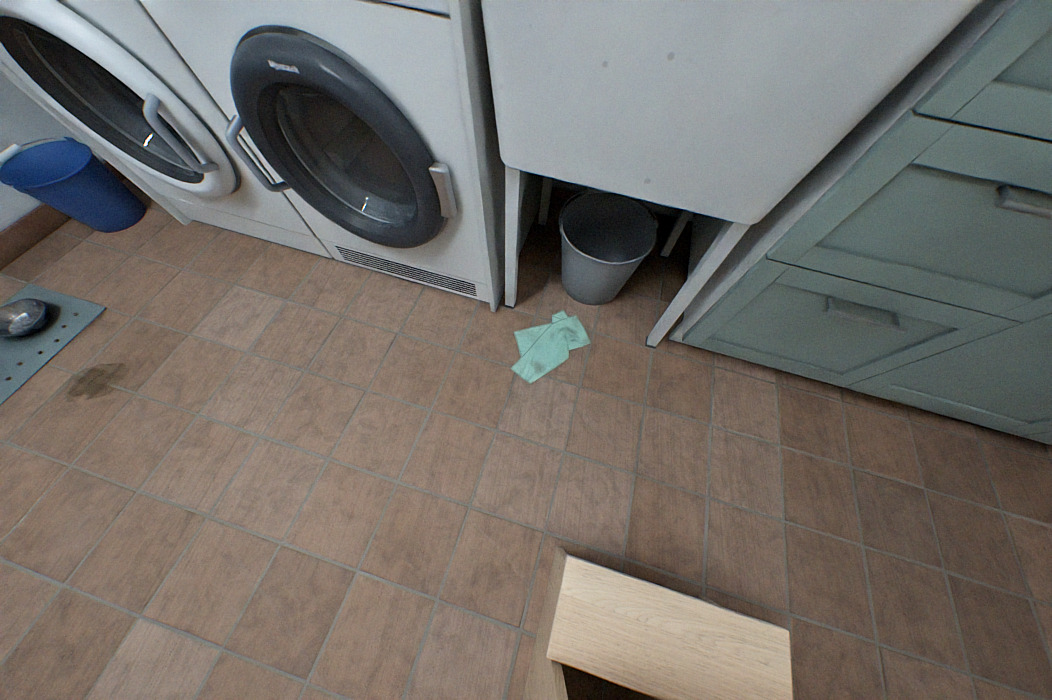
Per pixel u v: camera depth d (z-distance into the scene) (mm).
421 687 668
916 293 600
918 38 333
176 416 883
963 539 847
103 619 690
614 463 887
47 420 860
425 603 730
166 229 1170
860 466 919
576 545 796
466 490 838
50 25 584
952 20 319
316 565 751
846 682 706
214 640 684
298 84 557
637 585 558
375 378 961
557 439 908
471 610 729
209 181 858
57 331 969
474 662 690
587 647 518
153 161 889
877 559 817
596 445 906
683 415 958
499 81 487
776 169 483
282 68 526
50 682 644
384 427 899
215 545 758
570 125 513
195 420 882
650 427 937
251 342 991
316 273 1119
